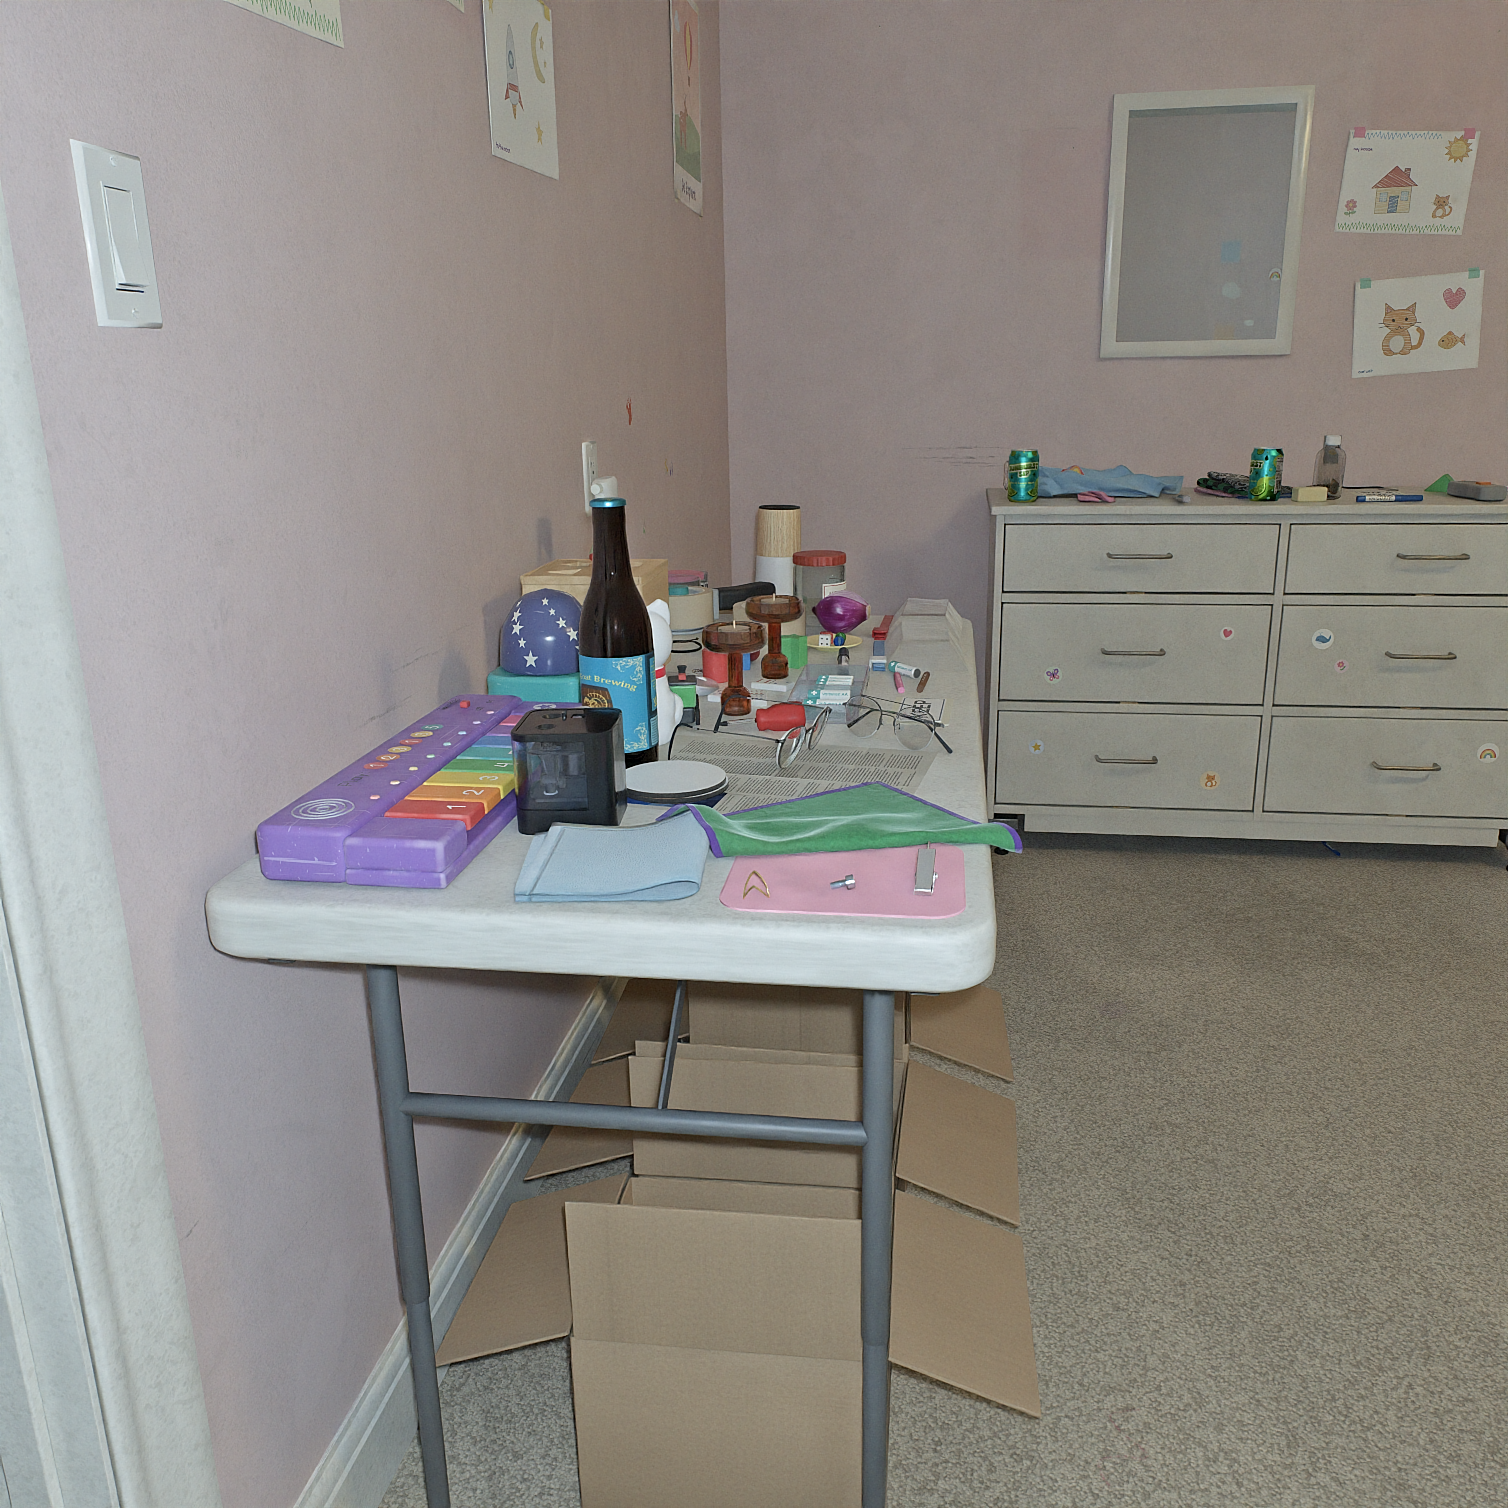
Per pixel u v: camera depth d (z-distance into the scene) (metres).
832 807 1.110
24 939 0.788
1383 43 2.853
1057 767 2.957
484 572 1.582
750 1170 1.436
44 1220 0.837
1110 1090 2.037
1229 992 2.350
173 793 0.953
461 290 1.486
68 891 0.822
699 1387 1.211
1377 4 2.834
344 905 0.926
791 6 3.002
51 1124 0.822
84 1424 0.883
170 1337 0.940
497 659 1.636
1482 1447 1.355
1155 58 2.924
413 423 1.362
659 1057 1.412
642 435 2.377
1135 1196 1.775
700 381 2.914
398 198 1.313
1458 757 2.822
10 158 0.773
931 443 3.230
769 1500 1.238
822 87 3.040
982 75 2.984
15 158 0.777
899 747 1.291
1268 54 2.890
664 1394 1.219
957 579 3.315
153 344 0.916
